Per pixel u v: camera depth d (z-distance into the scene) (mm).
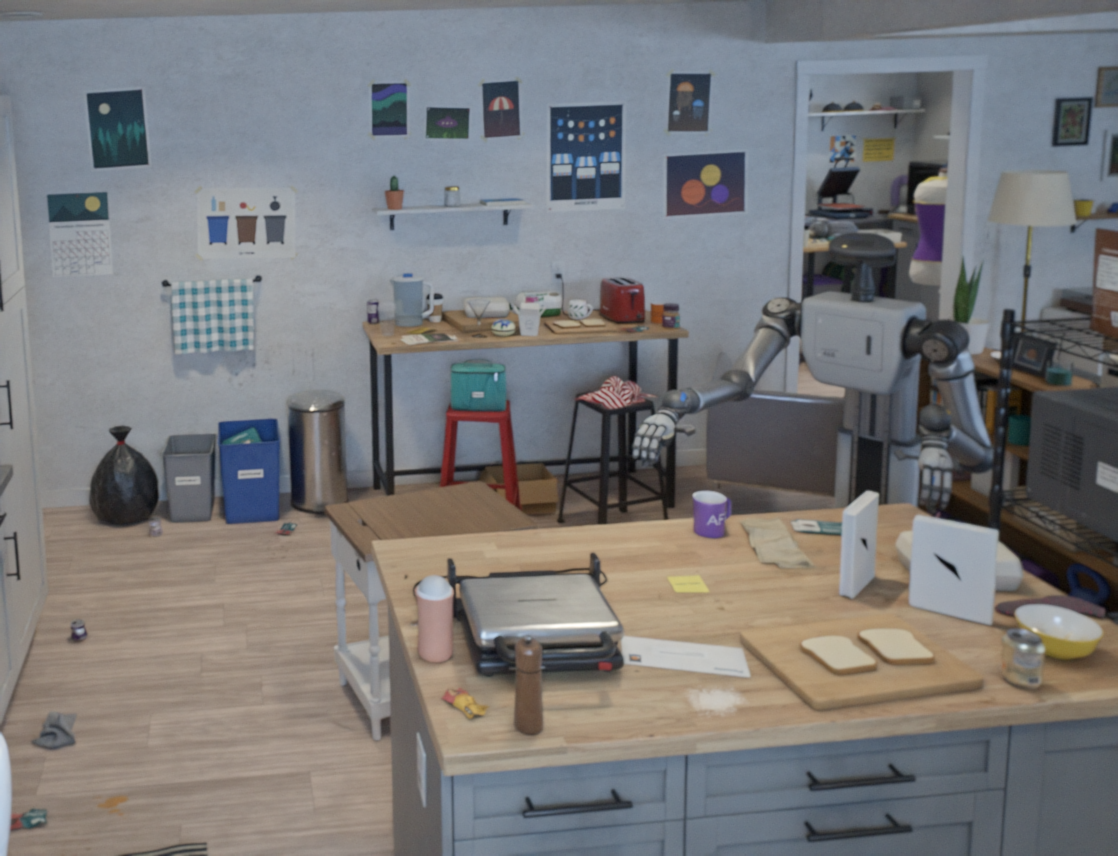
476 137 5139
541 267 5269
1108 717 1900
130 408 5188
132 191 5028
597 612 2027
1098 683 1914
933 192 5785
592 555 2217
